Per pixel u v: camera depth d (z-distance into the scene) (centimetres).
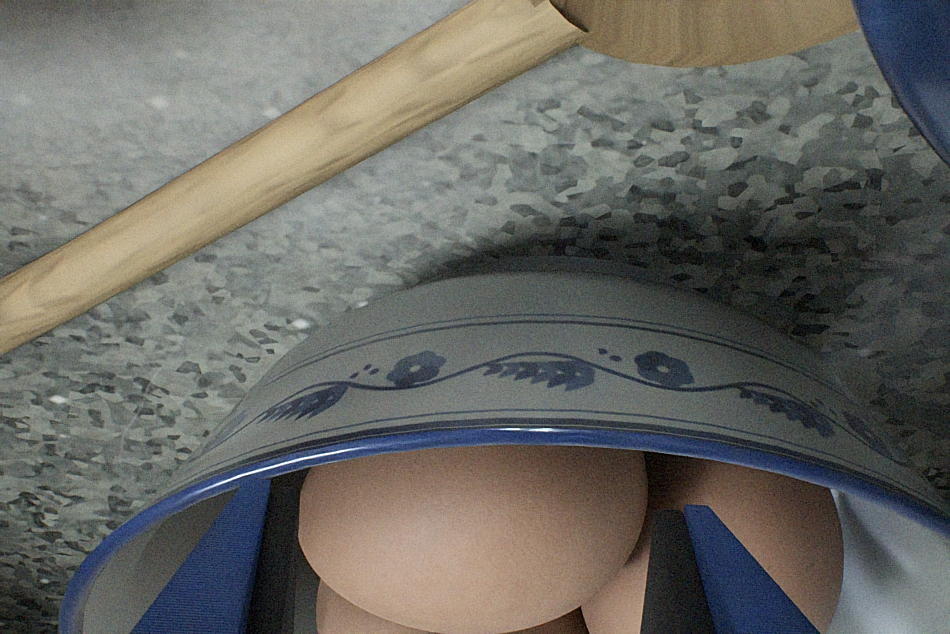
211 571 11.5
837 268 31.6
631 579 30.8
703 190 30.1
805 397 27.7
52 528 40.0
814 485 30.6
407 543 28.6
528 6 25.0
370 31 27.5
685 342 27.8
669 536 12.9
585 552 28.5
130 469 37.8
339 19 27.3
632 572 30.8
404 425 25.4
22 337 31.5
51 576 41.7
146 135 29.6
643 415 25.4
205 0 27.1
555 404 25.5
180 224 28.9
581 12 25.1
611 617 31.5
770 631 11.2
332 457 25.4
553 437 24.8
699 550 12.6
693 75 28.0
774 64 27.7
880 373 34.0
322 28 27.5
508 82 28.2
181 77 28.4
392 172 30.0
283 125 27.5
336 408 26.7
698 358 27.4
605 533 28.6
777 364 28.4
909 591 32.5
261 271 32.3
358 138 27.1
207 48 27.9
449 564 28.4
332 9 27.2
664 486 30.4
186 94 28.7
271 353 34.3
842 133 28.9
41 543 40.5
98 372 35.0
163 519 27.0
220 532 12.1
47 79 28.5
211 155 29.9
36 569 41.5
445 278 32.0
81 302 30.5
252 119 29.1
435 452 28.4
